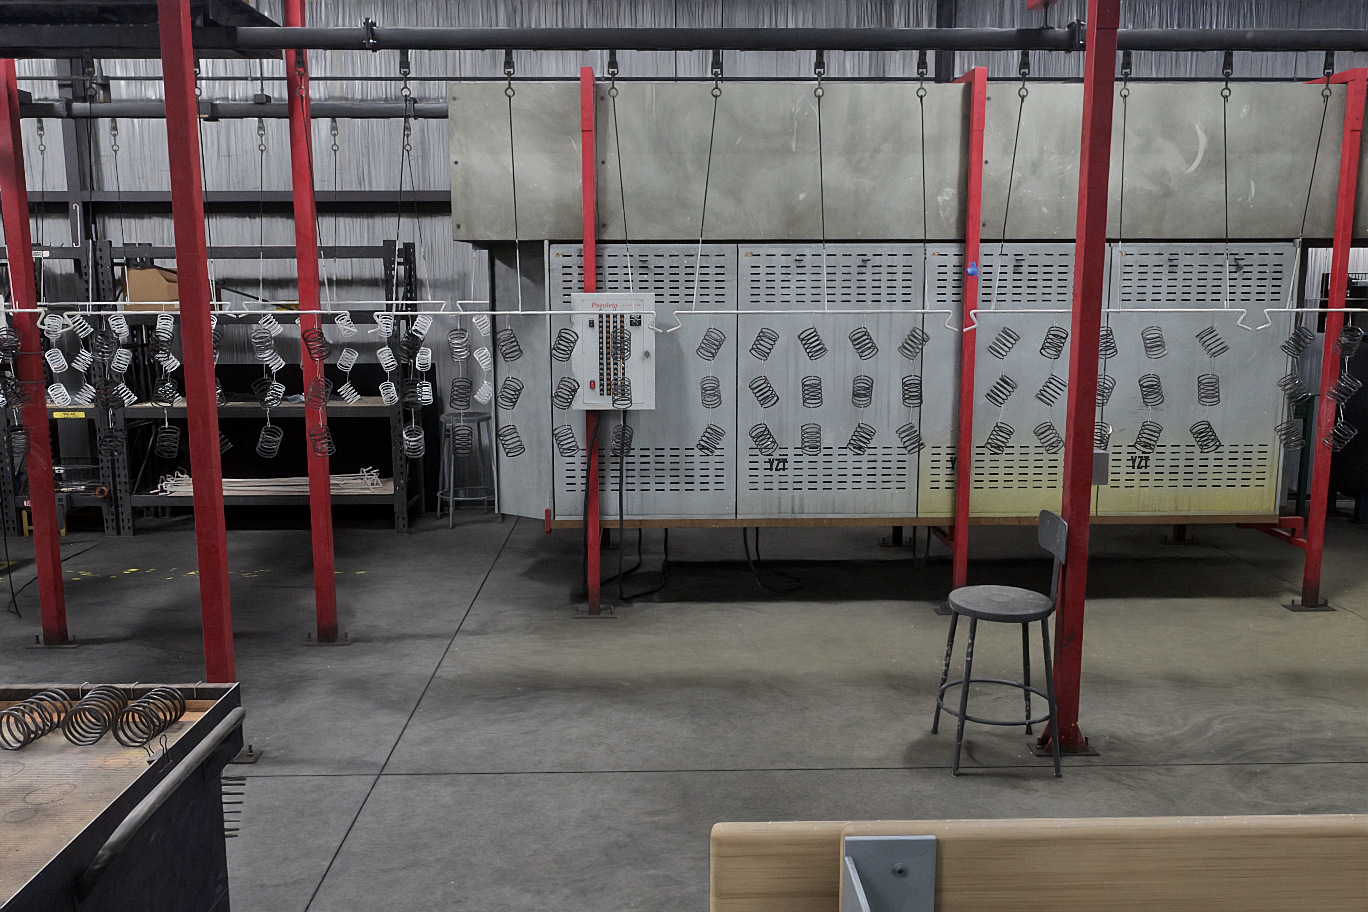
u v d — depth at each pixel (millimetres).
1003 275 5420
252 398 7474
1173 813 3532
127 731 2238
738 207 5361
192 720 2302
